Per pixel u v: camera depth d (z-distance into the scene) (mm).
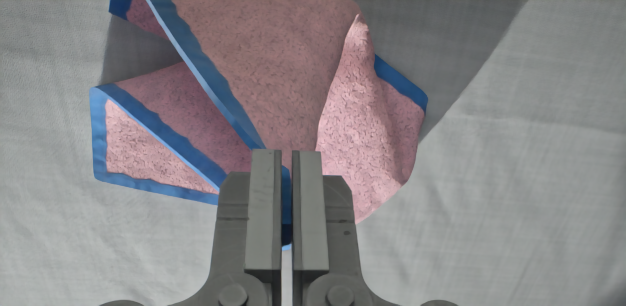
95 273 265
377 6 198
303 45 148
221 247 85
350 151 228
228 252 84
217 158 149
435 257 292
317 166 95
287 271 283
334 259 86
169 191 237
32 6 182
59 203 235
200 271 274
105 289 273
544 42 217
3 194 228
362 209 244
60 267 259
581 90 234
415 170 251
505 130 243
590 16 212
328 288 74
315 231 84
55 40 190
